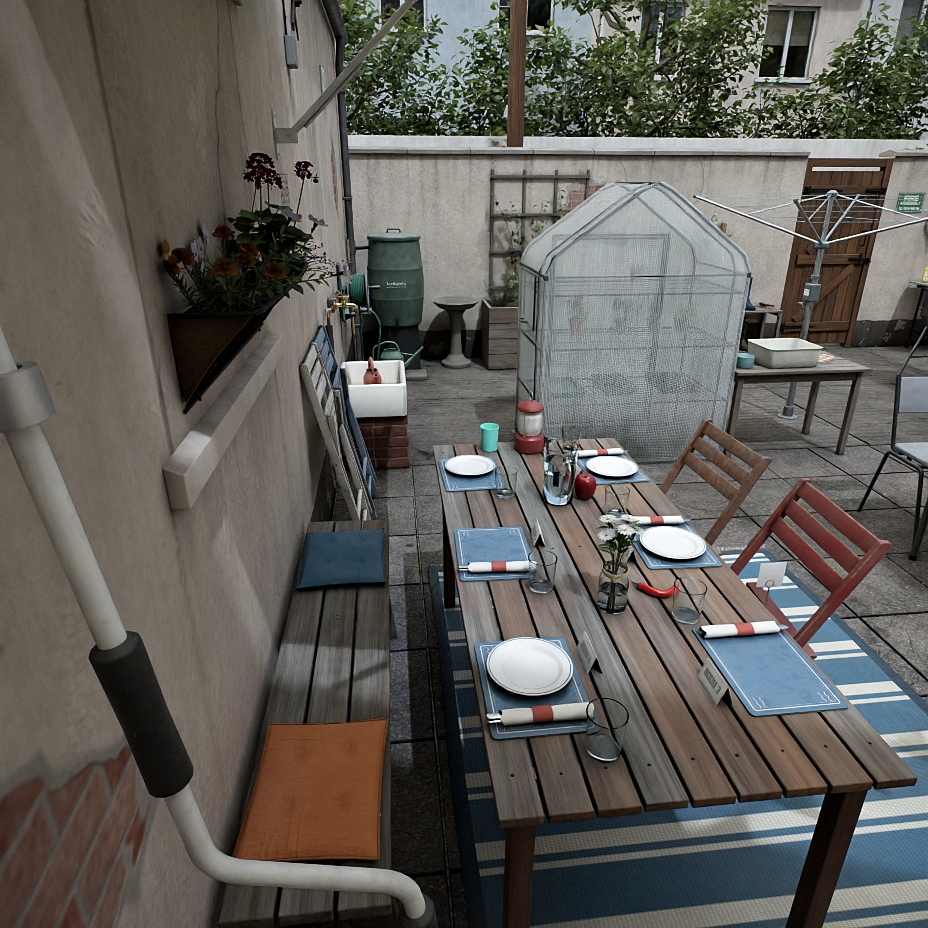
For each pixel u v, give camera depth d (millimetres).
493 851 1841
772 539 3464
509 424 5116
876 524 3617
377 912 1270
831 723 1306
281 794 1444
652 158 6501
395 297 6177
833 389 5993
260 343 1975
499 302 6625
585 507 2178
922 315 5835
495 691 1381
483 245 6643
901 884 1755
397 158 6242
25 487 703
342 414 3268
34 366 295
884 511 3761
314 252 3517
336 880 441
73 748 779
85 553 330
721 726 1300
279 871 435
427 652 2632
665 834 1889
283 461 2288
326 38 4927
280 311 2361
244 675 1610
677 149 6536
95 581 335
